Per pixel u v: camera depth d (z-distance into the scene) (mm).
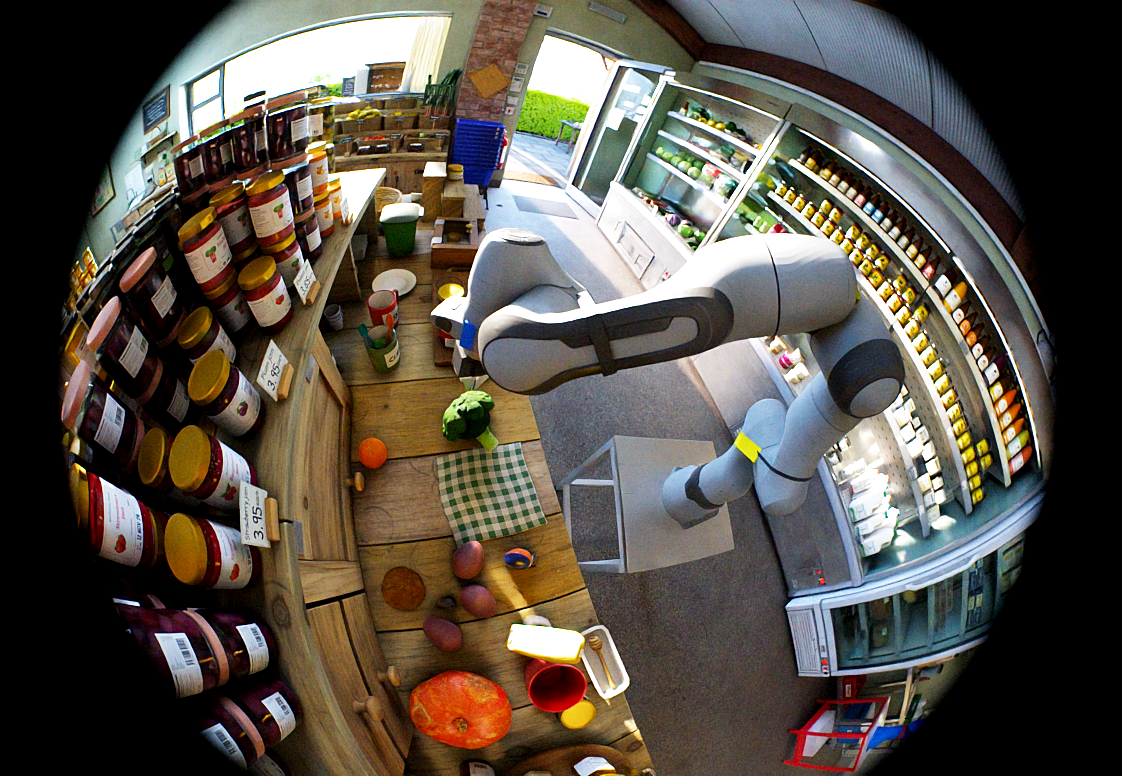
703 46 1444
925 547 425
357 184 604
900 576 461
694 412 1784
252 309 245
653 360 244
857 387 179
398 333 712
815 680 702
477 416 549
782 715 553
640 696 727
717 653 895
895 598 429
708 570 1181
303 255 363
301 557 211
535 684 347
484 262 315
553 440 1377
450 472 564
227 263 190
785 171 1280
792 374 1380
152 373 90
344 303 706
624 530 638
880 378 156
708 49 1428
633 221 2397
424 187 919
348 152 1376
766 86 1216
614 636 905
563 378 276
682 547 644
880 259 819
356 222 511
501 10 969
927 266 496
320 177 333
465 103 1765
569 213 3004
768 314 213
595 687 358
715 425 1782
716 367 1817
